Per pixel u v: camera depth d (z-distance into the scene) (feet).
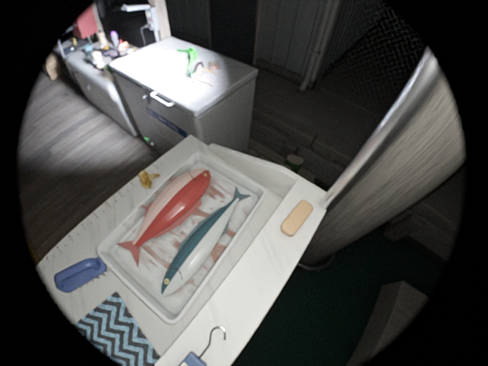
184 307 1.406
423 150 1.580
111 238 1.699
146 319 1.459
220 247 1.827
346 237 3.179
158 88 3.551
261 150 6.166
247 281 1.265
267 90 8.539
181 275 1.590
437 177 1.669
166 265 1.708
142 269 1.672
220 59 4.293
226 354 1.021
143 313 1.483
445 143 1.398
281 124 6.639
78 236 1.798
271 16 7.686
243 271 1.299
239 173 2.335
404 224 5.603
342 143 6.895
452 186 6.061
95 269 1.524
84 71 5.445
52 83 8.692
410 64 12.151
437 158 1.525
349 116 7.831
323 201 1.546
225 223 1.902
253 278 1.277
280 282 1.269
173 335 1.411
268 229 1.475
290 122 6.639
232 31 9.195
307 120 7.507
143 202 1.887
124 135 6.625
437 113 1.347
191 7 9.625
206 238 1.767
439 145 1.447
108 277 1.616
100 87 5.234
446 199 5.726
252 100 4.661
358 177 1.190
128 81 4.103
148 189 2.153
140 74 3.836
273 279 1.278
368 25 13.034
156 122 4.592
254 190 2.118
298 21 7.158
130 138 6.553
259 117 7.063
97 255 1.715
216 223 1.868
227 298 1.201
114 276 1.627
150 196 1.937
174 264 1.638
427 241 5.608
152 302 1.437
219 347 1.041
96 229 1.856
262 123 7.275
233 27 9.009
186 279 1.596
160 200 1.911
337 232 3.191
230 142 4.901
